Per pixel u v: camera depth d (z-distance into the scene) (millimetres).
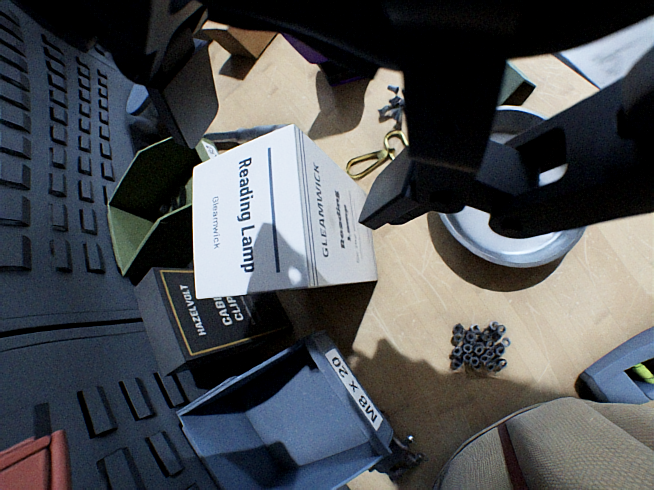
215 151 282
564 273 217
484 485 131
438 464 244
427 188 59
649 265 180
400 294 280
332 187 201
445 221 229
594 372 181
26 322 135
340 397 176
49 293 159
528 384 220
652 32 272
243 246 163
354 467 163
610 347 188
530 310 228
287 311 331
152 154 257
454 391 250
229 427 223
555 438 111
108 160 313
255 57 389
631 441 95
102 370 166
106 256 237
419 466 252
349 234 221
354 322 297
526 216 52
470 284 254
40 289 154
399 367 274
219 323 231
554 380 209
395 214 81
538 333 223
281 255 151
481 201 63
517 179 56
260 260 157
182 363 181
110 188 286
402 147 291
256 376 228
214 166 179
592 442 97
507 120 223
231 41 355
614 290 192
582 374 192
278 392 236
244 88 397
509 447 159
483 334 230
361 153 309
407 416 265
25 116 219
